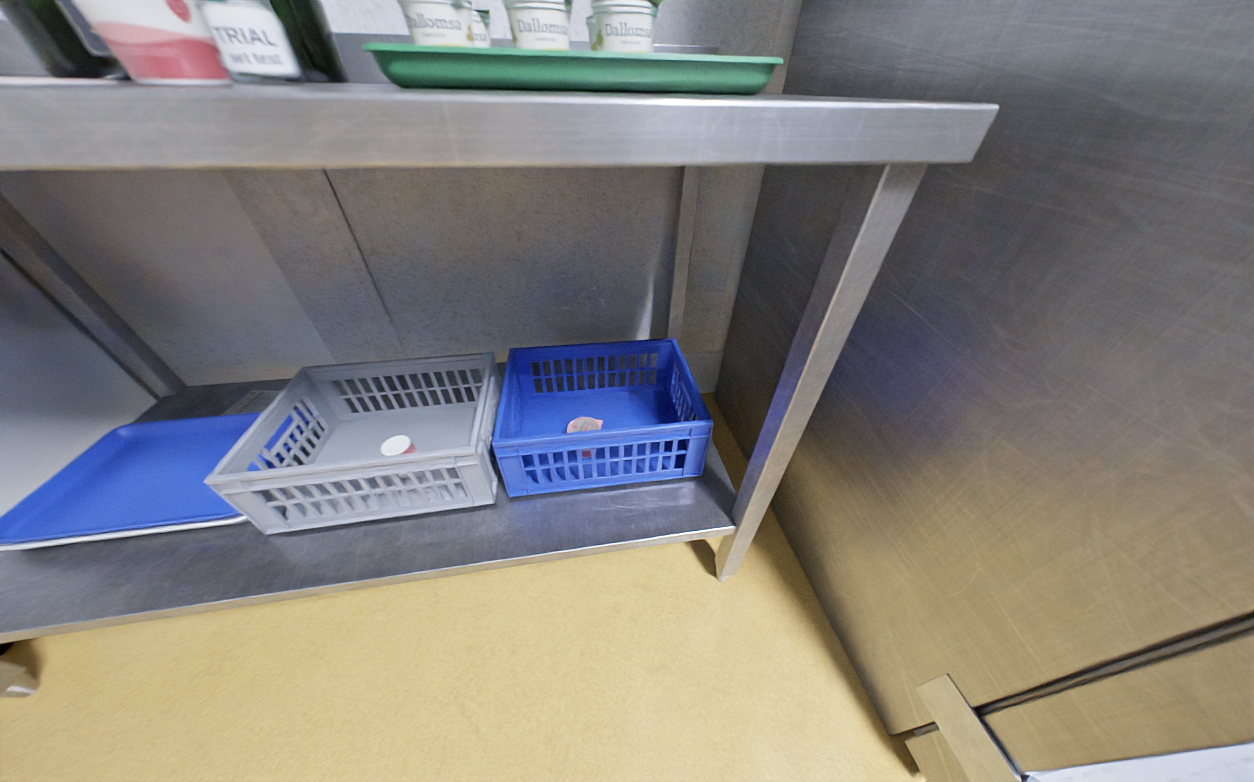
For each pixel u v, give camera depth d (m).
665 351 0.920
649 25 0.372
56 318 0.829
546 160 0.253
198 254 0.873
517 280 1.034
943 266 0.490
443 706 0.679
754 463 0.604
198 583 0.605
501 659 0.736
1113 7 0.324
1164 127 0.302
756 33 0.780
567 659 0.738
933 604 0.547
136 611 0.572
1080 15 0.344
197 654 0.734
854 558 0.704
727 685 0.710
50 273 0.750
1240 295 0.275
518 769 0.619
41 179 0.747
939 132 0.282
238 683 0.700
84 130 0.209
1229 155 0.274
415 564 0.635
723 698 0.695
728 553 0.754
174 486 0.722
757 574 0.874
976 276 0.451
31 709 0.666
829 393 0.734
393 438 0.755
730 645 0.762
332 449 0.814
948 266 0.483
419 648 0.748
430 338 1.104
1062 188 0.367
